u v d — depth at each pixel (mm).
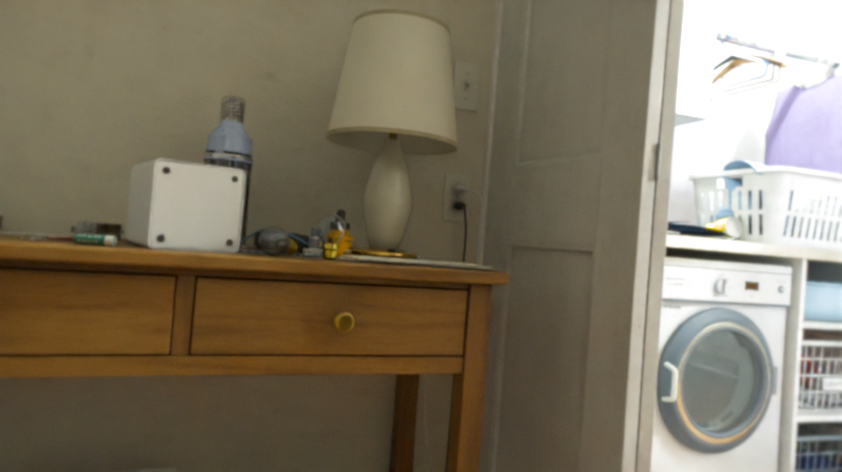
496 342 1260
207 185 843
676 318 1836
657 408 1815
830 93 2449
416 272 882
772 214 1979
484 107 1371
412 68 1011
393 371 899
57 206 1080
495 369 1255
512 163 1260
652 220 913
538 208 1153
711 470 1889
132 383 1126
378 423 1293
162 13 1136
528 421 1145
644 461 908
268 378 1211
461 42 1349
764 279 1942
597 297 972
